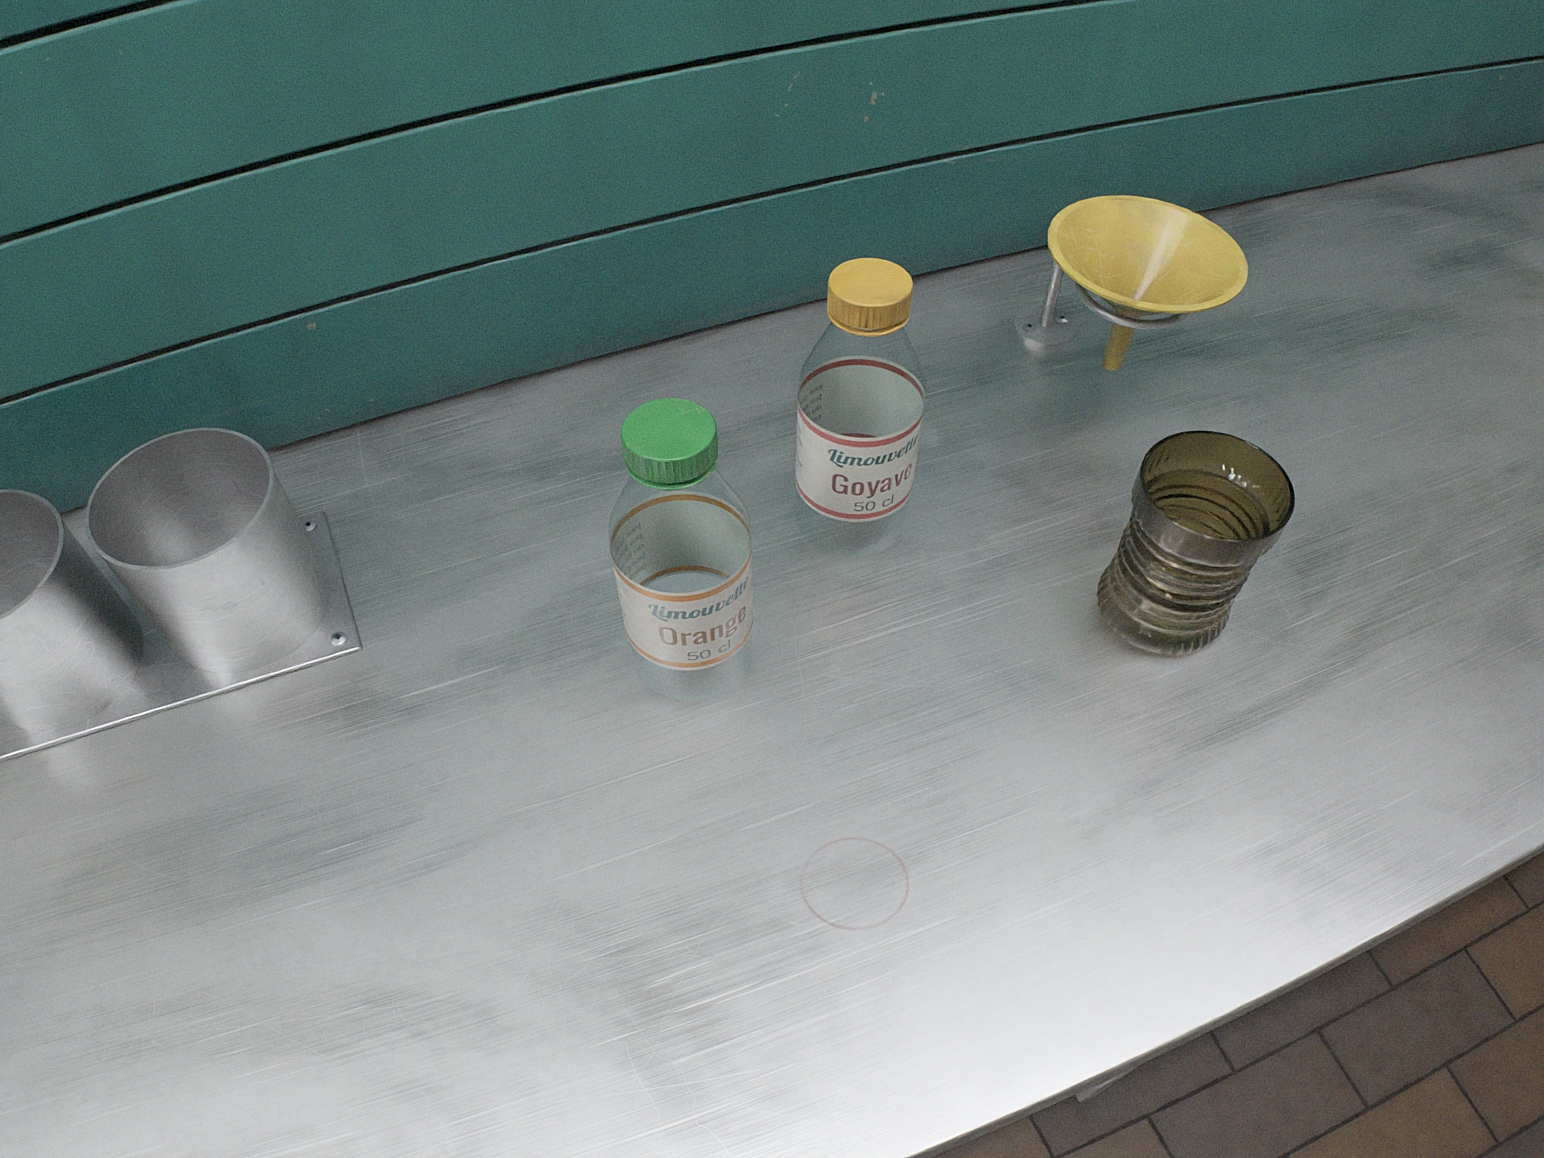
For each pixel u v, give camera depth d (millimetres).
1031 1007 541
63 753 625
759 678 657
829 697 650
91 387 665
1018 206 841
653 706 647
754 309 830
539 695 651
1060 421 777
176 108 552
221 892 577
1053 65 744
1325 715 637
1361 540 715
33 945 554
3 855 585
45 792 609
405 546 716
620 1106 514
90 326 632
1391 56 846
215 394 708
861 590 694
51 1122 498
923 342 824
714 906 576
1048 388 796
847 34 680
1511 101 945
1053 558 707
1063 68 749
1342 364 815
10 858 584
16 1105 502
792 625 679
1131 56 760
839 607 686
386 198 647
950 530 721
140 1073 516
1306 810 602
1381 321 845
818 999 546
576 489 743
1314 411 785
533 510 733
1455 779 610
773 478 747
